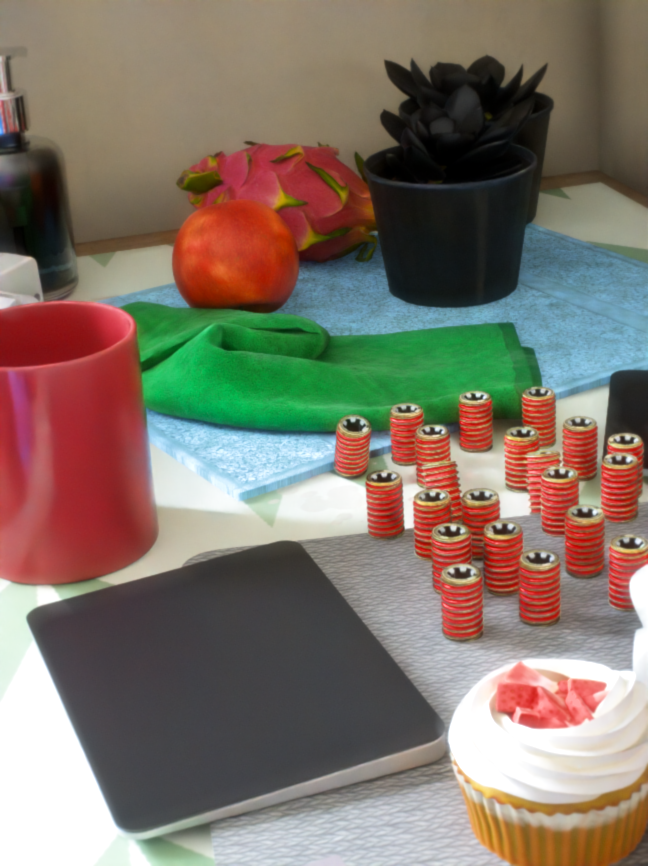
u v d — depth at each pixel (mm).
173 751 588
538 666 555
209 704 612
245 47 1176
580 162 1282
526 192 984
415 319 982
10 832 569
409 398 864
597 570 694
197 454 828
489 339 918
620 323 958
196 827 567
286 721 597
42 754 610
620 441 769
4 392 690
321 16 1183
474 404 811
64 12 1132
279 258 954
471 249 975
